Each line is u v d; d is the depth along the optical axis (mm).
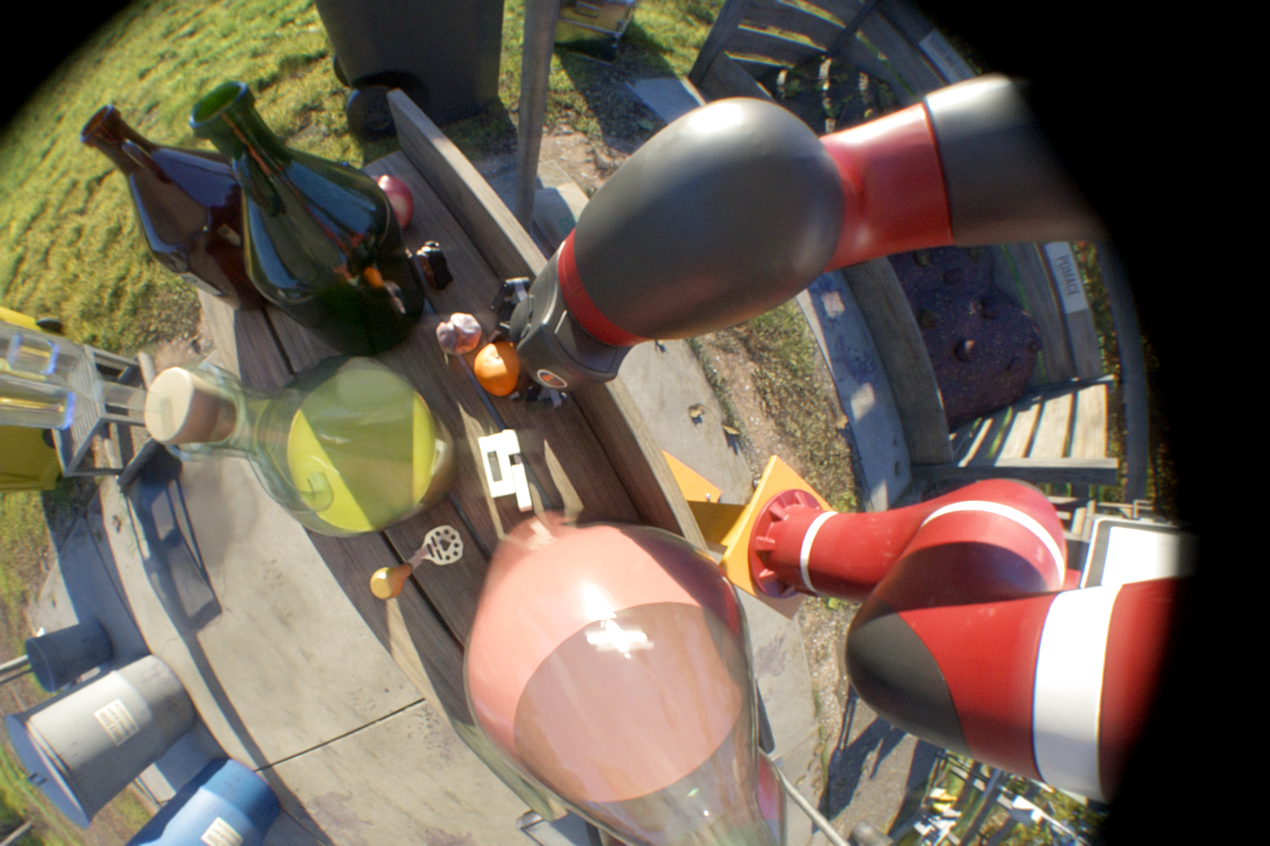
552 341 160
